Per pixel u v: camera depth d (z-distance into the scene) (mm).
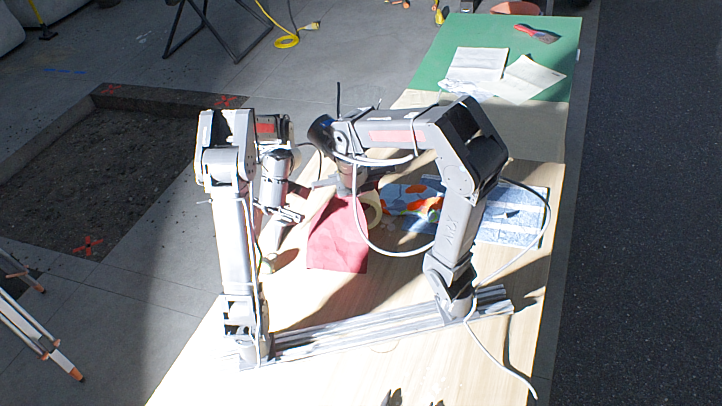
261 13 4594
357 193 1144
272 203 1129
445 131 726
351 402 948
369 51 3805
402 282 1130
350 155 984
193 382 1021
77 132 3770
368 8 4361
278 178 1121
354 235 1181
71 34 4868
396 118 822
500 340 997
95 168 3415
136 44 4480
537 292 1064
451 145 726
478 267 1131
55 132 3730
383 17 4194
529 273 1101
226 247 909
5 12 4604
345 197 1196
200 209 2775
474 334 1014
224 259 917
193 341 1091
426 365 981
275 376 1007
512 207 1241
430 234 1219
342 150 944
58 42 4769
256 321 940
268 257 1237
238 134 868
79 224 3007
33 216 3142
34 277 2684
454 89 2116
